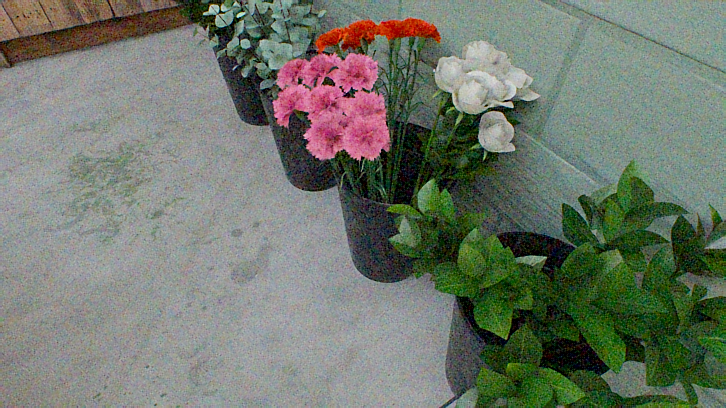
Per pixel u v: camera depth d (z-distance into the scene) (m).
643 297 0.376
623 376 0.762
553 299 0.440
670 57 0.493
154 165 1.218
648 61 0.514
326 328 0.896
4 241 1.022
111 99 1.430
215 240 1.043
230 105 1.427
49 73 1.526
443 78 0.595
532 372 0.425
